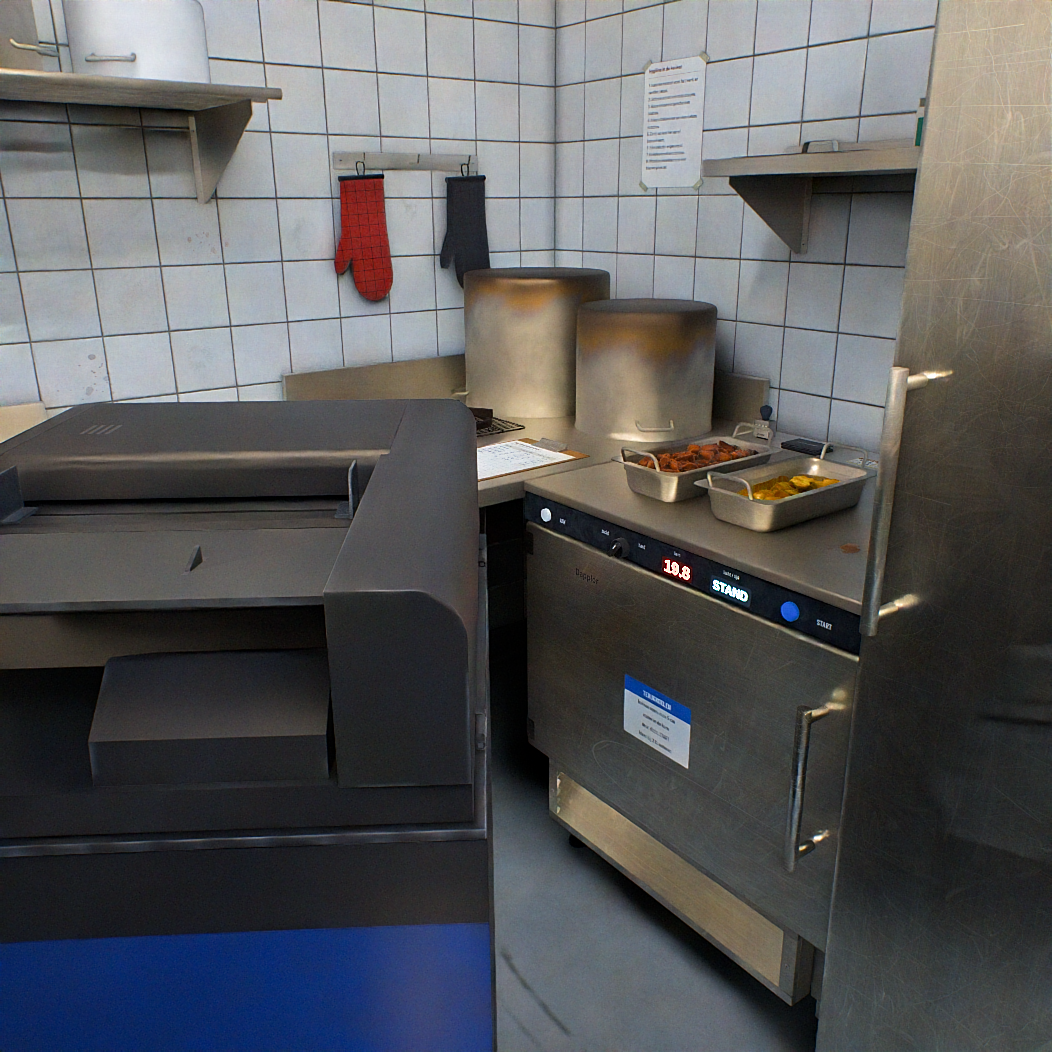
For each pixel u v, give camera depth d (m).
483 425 2.317
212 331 2.340
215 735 0.639
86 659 0.811
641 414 2.233
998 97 1.020
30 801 0.636
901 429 1.135
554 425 2.419
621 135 2.585
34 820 0.641
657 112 2.464
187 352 2.317
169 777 0.644
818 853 1.503
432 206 2.618
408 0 2.430
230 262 2.325
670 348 2.186
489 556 3.052
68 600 0.633
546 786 2.470
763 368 2.356
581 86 2.671
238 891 0.660
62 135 2.047
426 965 0.687
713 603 1.578
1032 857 1.163
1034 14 0.978
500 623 3.153
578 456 2.111
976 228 1.065
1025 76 0.995
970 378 1.104
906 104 1.938
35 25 1.775
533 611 2.011
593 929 1.987
